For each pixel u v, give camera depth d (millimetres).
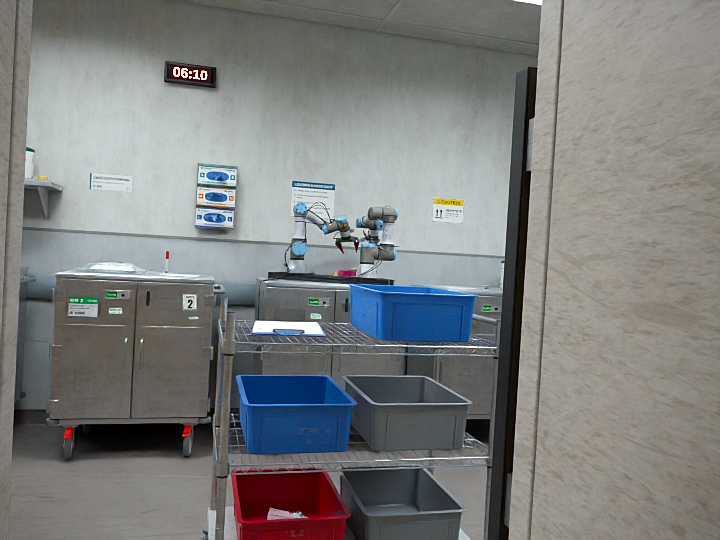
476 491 3170
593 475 368
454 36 4332
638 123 345
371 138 4342
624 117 357
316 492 2250
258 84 4130
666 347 316
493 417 1915
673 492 307
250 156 4133
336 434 1846
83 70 3854
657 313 324
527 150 464
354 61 4292
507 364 471
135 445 3587
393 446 1896
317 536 1840
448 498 2073
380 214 3736
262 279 3786
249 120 4123
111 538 2446
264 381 2193
